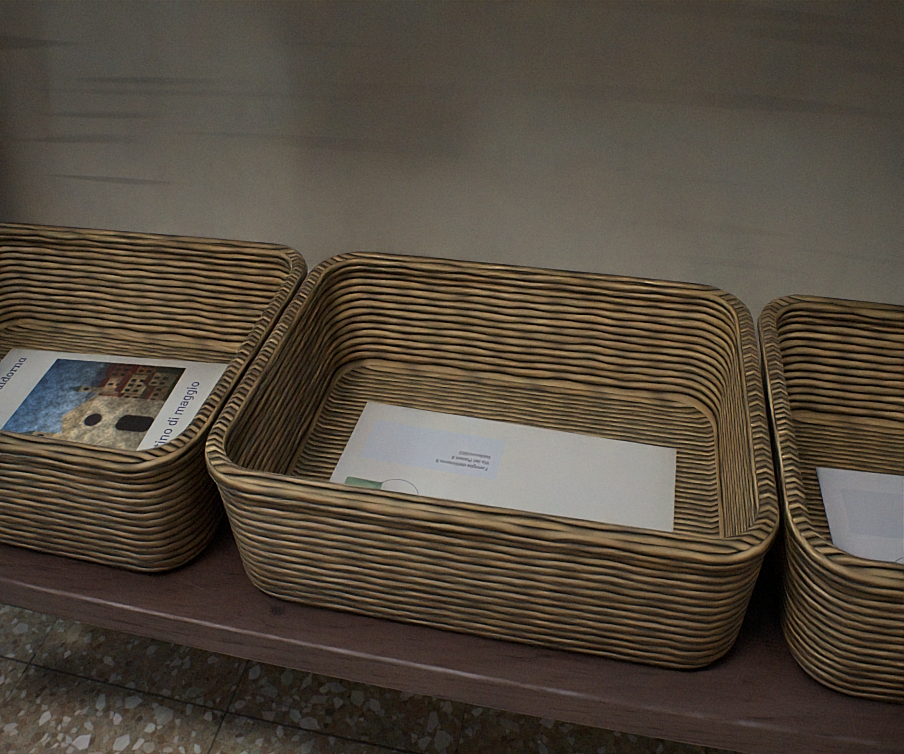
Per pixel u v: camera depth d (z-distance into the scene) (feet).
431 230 2.337
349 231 2.392
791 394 2.039
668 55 2.024
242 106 2.315
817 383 2.023
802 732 1.447
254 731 2.334
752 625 1.623
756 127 2.042
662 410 2.089
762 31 1.955
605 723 1.533
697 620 1.470
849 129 1.994
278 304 2.010
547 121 2.151
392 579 1.585
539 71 2.107
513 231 2.286
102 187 2.512
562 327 2.123
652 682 1.535
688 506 1.836
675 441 2.000
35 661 2.517
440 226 2.327
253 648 1.659
